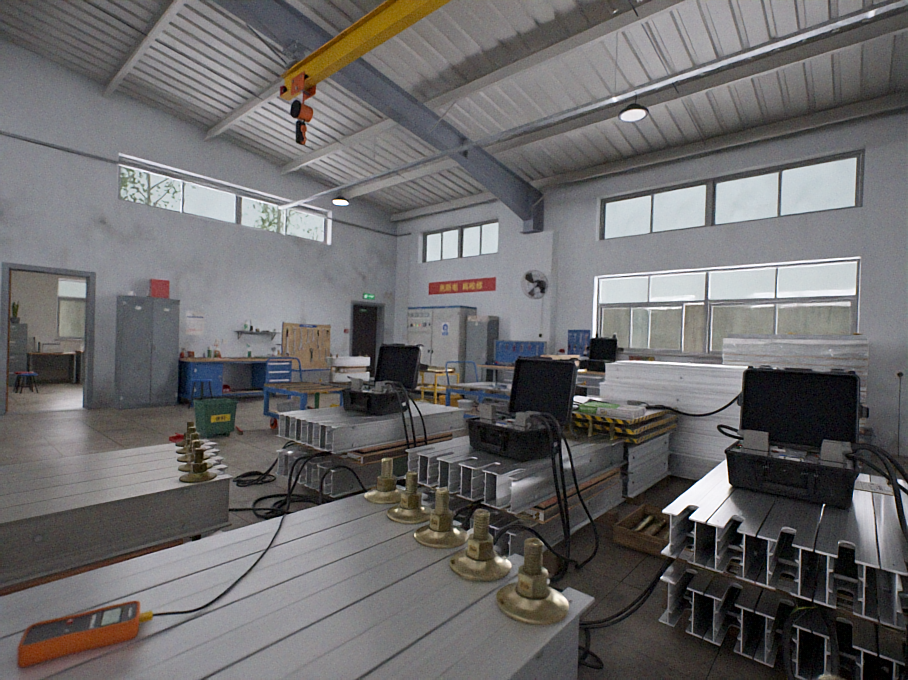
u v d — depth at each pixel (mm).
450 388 6552
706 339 7303
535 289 8667
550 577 2367
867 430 4094
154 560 1031
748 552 1798
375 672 705
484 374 9492
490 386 6335
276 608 863
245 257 9001
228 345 8801
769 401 2571
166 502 1820
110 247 7381
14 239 6550
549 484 2624
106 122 7304
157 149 7836
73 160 7013
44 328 10480
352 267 10912
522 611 857
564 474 2759
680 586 2030
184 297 8205
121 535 1711
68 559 1598
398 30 4133
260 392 8740
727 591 1939
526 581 880
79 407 7325
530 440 2640
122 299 7240
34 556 1532
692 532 1849
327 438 3341
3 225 6464
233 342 8870
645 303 7931
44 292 10464
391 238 11801
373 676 697
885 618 1503
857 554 1574
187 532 1880
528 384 3195
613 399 4708
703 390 4288
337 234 10574
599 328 8518
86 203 7141
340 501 1436
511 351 9231
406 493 1332
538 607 862
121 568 993
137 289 7670
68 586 919
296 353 9832
